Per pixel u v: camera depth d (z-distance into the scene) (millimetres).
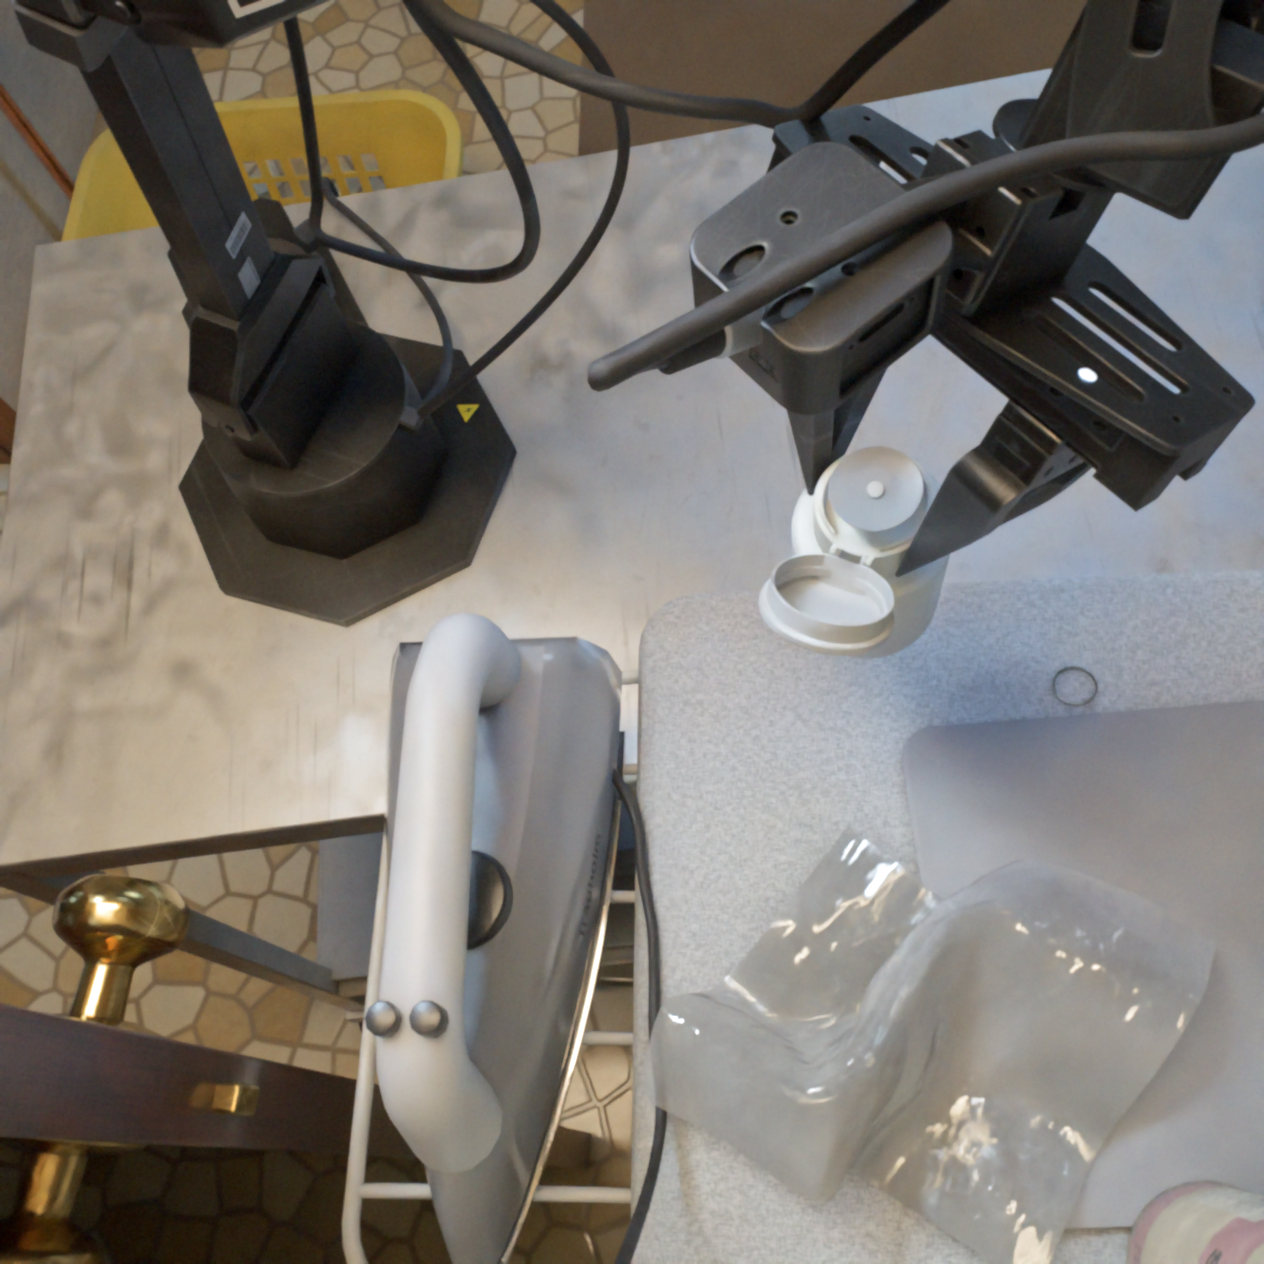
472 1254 508
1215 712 566
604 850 583
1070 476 383
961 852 557
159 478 830
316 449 722
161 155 520
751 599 625
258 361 650
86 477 838
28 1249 472
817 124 376
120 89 487
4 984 1528
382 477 729
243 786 735
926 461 755
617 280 842
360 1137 568
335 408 731
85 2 406
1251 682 574
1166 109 286
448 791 476
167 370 865
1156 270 784
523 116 1965
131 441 845
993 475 356
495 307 848
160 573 801
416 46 2056
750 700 603
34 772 757
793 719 596
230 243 594
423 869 464
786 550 745
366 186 1789
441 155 1698
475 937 512
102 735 761
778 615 400
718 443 781
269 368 675
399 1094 449
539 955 527
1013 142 319
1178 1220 451
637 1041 552
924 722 587
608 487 780
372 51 2066
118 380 867
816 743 590
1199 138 281
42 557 818
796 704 599
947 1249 502
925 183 292
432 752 480
